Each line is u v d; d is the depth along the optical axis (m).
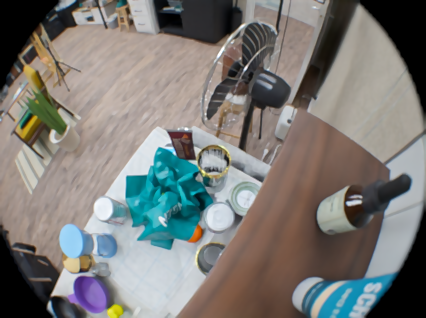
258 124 1.674
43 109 1.098
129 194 0.508
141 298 0.415
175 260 0.462
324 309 0.087
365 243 0.153
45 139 1.721
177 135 0.434
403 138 0.171
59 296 0.364
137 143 1.637
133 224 0.473
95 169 1.553
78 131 1.730
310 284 0.130
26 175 1.545
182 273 0.447
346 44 0.803
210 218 0.417
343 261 0.149
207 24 1.864
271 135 1.629
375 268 0.129
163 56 2.112
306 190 0.182
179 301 0.415
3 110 2.124
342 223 0.125
